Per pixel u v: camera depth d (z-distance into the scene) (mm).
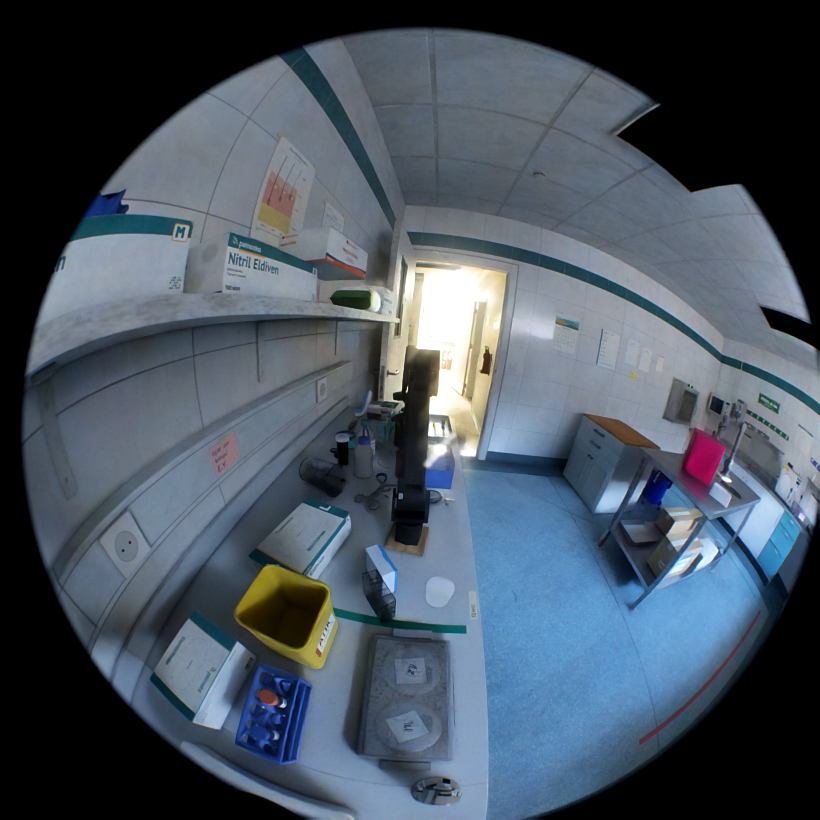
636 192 653
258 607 263
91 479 113
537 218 1670
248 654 215
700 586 909
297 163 372
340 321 1108
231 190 241
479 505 2112
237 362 485
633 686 477
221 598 310
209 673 128
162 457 278
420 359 607
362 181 827
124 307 57
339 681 243
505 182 1205
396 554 526
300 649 199
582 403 2555
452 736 159
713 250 556
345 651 298
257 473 625
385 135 759
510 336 2346
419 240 2015
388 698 218
